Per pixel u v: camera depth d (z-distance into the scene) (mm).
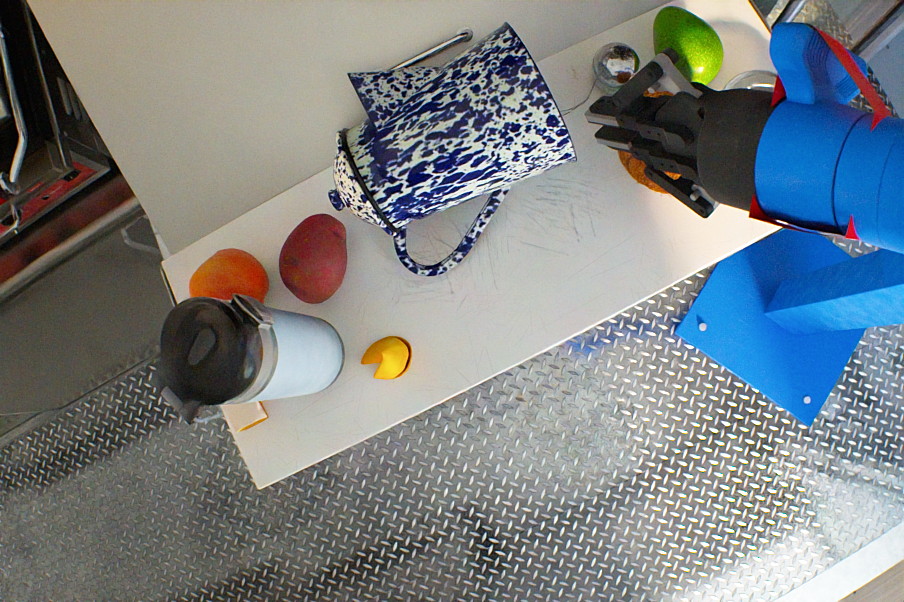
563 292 688
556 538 1633
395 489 1679
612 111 473
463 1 682
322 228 654
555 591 1621
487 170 601
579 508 1634
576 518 1632
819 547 1565
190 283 659
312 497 1696
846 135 314
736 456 1608
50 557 1751
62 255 859
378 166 599
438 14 684
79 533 1748
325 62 686
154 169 699
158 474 1739
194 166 704
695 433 1623
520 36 703
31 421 1778
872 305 1100
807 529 1573
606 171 694
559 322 686
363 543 1674
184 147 696
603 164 695
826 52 333
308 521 1691
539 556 1632
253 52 672
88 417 1773
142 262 1131
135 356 1658
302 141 712
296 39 673
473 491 1661
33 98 715
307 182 722
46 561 1751
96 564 1735
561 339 684
